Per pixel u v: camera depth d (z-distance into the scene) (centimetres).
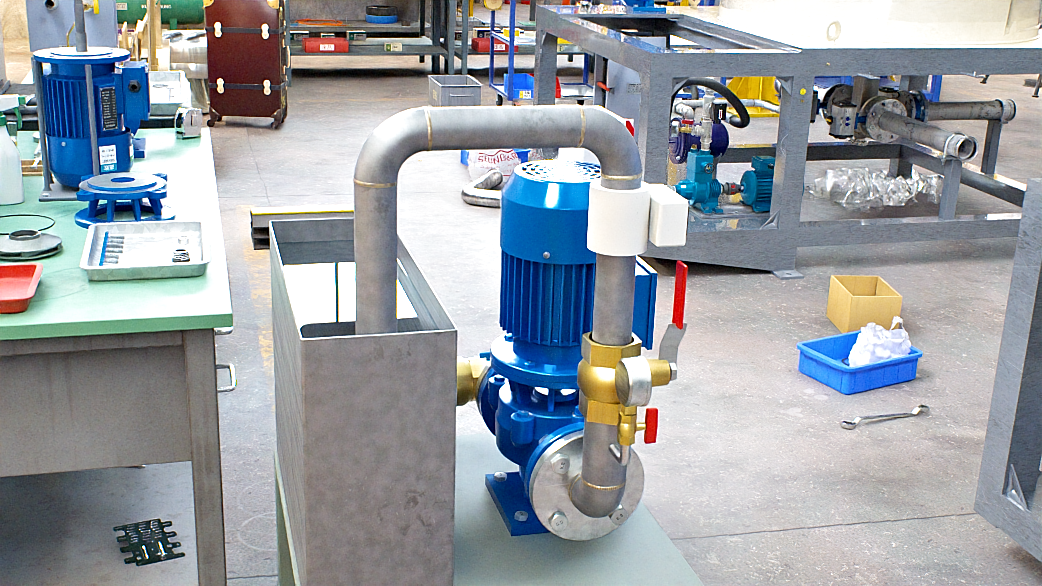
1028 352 269.2
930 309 463.0
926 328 442.5
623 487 165.4
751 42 507.9
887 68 483.2
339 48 915.4
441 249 517.1
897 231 507.7
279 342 184.5
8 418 208.0
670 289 475.8
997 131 595.6
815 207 606.4
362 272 146.9
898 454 342.4
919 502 315.8
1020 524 273.9
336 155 683.6
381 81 935.1
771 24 521.1
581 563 176.5
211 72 735.1
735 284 484.5
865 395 381.8
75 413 210.7
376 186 143.1
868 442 349.2
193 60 772.0
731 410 367.5
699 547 290.7
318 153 687.0
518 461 183.0
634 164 150.9
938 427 360.6
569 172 175.5
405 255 184.0
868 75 476.3
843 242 502.7
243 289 459.3
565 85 849.0
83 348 202.8
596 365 158.1
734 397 377.0
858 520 305.7
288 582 211.9
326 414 149.4
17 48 1039.7
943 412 371.2
